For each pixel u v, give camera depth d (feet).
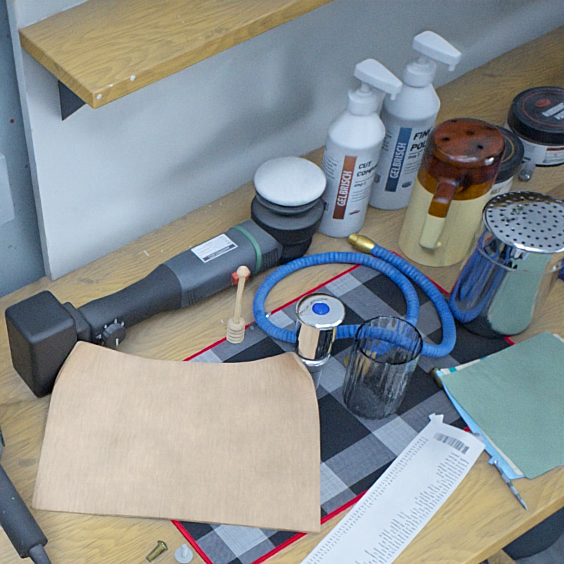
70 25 2.784
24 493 3.105
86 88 2.587
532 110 3.764
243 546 2.895
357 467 3.027
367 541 2.873
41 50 2.725
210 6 2.771
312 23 3.474
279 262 3.596
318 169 3.368
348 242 3.668
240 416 3.179
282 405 3.160
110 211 3.591
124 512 2.999
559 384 3.140
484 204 3.339
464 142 3.166
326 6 3.451
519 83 4.168
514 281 3.055
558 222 3.002
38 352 3.124
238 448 3.101
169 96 3.336
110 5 2.829
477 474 2.981
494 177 3.237
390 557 2.834
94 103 2.596
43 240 3.538
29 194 3.430
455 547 2.835
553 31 4.379
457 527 2.874
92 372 3.301
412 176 3.616
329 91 3.805
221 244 3.431
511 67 4.244
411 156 3.526
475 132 3.188
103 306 3.291
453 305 3.320
